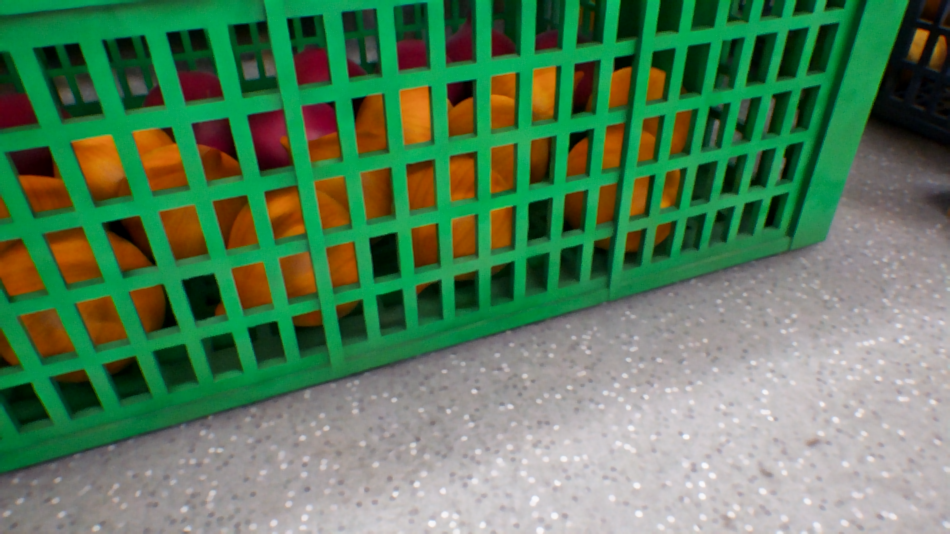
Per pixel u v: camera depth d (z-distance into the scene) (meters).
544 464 0.283
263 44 0.595
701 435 0.295
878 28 0.328
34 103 0.210
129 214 0.240
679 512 0.263
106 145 0.380
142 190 0.237
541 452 0.288
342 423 0.303
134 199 0.238
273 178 0.254
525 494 0.271
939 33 0.504
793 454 0.286
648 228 0.347
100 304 0.284
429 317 0.328
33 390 0.315
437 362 0.335
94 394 0.305
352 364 0.315
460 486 0.275
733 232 0.375
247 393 0.300
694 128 0.323
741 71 0.314
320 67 0.483
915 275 0.389
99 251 0.243
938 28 0.504
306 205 0.261
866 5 0.317
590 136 0.304
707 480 0.275
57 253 0.283
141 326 0.266
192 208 0.346
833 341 0.344
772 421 0.301
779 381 0.321
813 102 0.346
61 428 0.277
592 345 0.344
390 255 0.400
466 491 0.273
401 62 0.485
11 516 0.266
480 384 0.322
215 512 0.266
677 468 0.281
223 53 0.223
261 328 0.341
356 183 0.268
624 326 0.355
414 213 0.289
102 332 0.284
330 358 0.309
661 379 0.323
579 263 0.344
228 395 0.297
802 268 0.396
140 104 0.582
